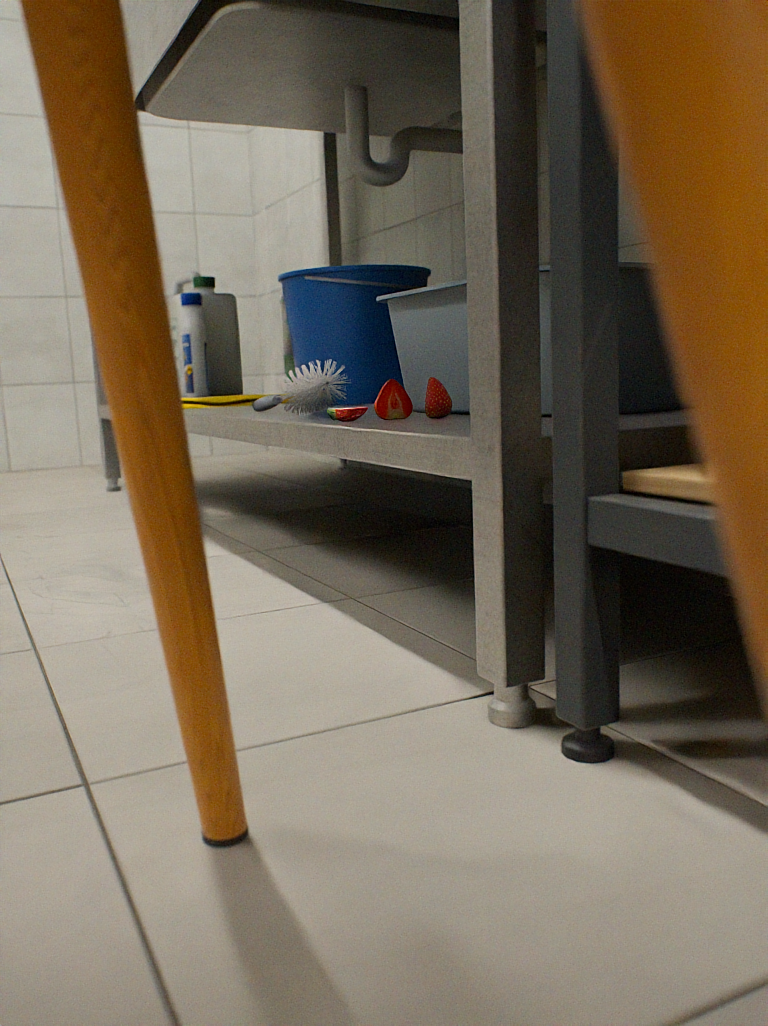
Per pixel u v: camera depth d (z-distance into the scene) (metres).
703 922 0.401
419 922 0.410
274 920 0.416
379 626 0.888
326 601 0.995
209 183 2.826
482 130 0.567
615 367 0.535
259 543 1.358
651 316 0.804
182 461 0.404
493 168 0.563
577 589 0.548
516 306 0.582
